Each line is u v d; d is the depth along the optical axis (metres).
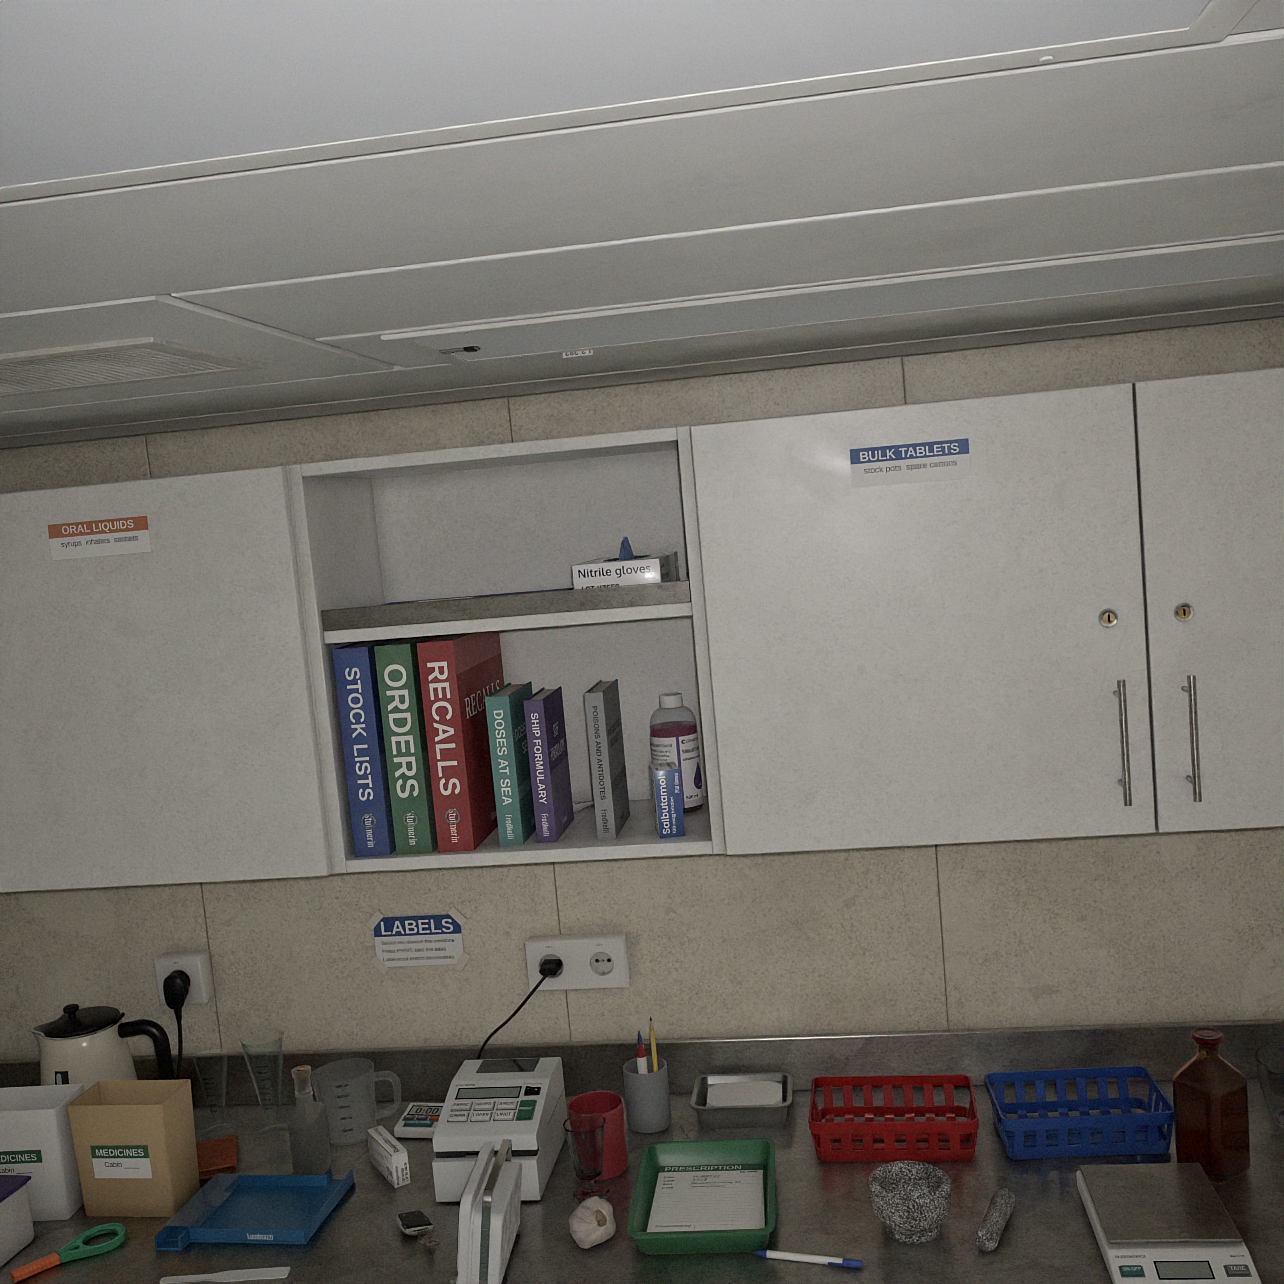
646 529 2.080
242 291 1.044
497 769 1.887
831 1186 1.834
